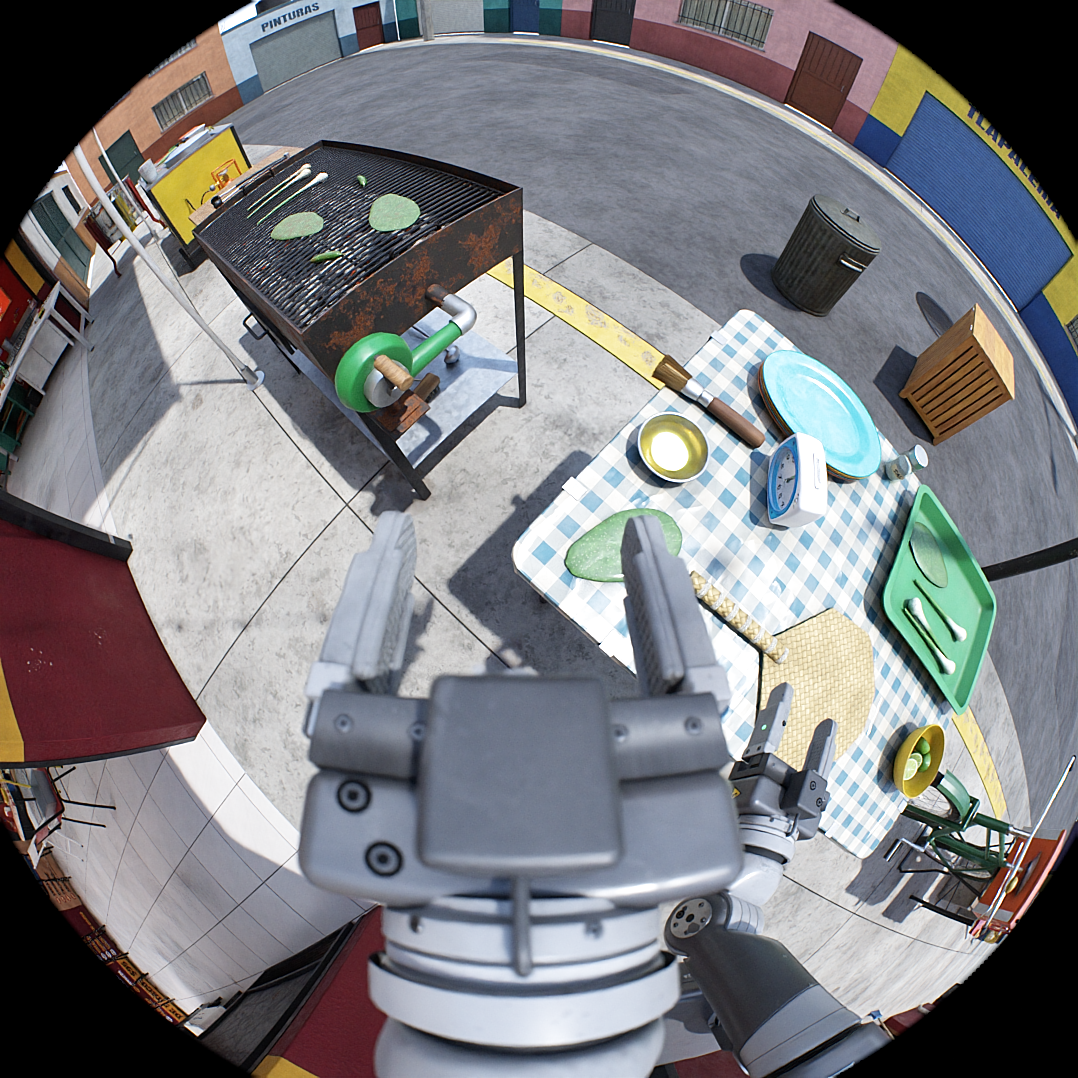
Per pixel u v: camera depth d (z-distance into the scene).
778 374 0.563
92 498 1.320
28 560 0.557
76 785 0.914
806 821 0.247
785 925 0.997
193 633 1.220
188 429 1.400
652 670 0.127
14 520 0.502
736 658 0.505
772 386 0.553
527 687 0.070
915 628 0.511
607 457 0.558
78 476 1.347
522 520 1.342
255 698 1.186
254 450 1.379
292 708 1.188
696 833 0.067
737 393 0.588
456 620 1.272
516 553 0.528
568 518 0.539
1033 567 0.429
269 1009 0.380
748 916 0.189
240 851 1.028
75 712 0.520
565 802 0.055
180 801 1.047
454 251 0.623
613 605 0.517
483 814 0.053
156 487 1.340
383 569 0.131
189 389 1.447
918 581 0.519
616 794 0.057
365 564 0.131
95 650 0.772
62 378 1.542
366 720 0.084
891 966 0.733
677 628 0.119
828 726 0.326
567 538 0.534
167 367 1.484
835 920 0.972
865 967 0.801
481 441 1.396
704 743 0.083
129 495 1.329
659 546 0.145
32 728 0.290
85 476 1.347
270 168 0.695
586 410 1.429
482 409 1.421
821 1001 0.067
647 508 0.538
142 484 1.342
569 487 0.546
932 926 0.784
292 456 1.375
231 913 0.918
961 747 1.147
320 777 0.072
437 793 0.055
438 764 0.059
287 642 1.235
